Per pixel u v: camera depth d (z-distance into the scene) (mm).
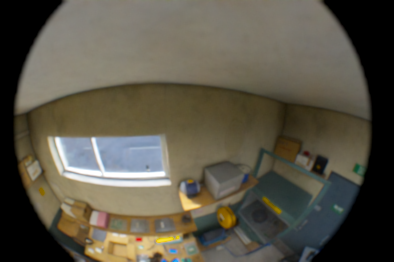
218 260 651
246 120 880
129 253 351
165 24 104
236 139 885
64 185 373
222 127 807
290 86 333
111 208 634
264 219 935
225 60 247
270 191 903
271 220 865
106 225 439
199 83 618
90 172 618
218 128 797
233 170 728
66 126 388
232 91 769
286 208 551
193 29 122
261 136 1015
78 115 431
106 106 511
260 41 121
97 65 181
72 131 422
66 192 378
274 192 862
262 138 1031
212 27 114
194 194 701
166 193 785
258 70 272
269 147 1142
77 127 440
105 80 345
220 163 843
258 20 71
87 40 69
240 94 800
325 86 138
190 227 708
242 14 70
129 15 65
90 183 529
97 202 568
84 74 197
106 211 616
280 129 1171
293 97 570
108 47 124
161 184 761
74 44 54
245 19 78
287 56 129
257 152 1054
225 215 836
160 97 618
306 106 777
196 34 137
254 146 1005
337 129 313
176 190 809
